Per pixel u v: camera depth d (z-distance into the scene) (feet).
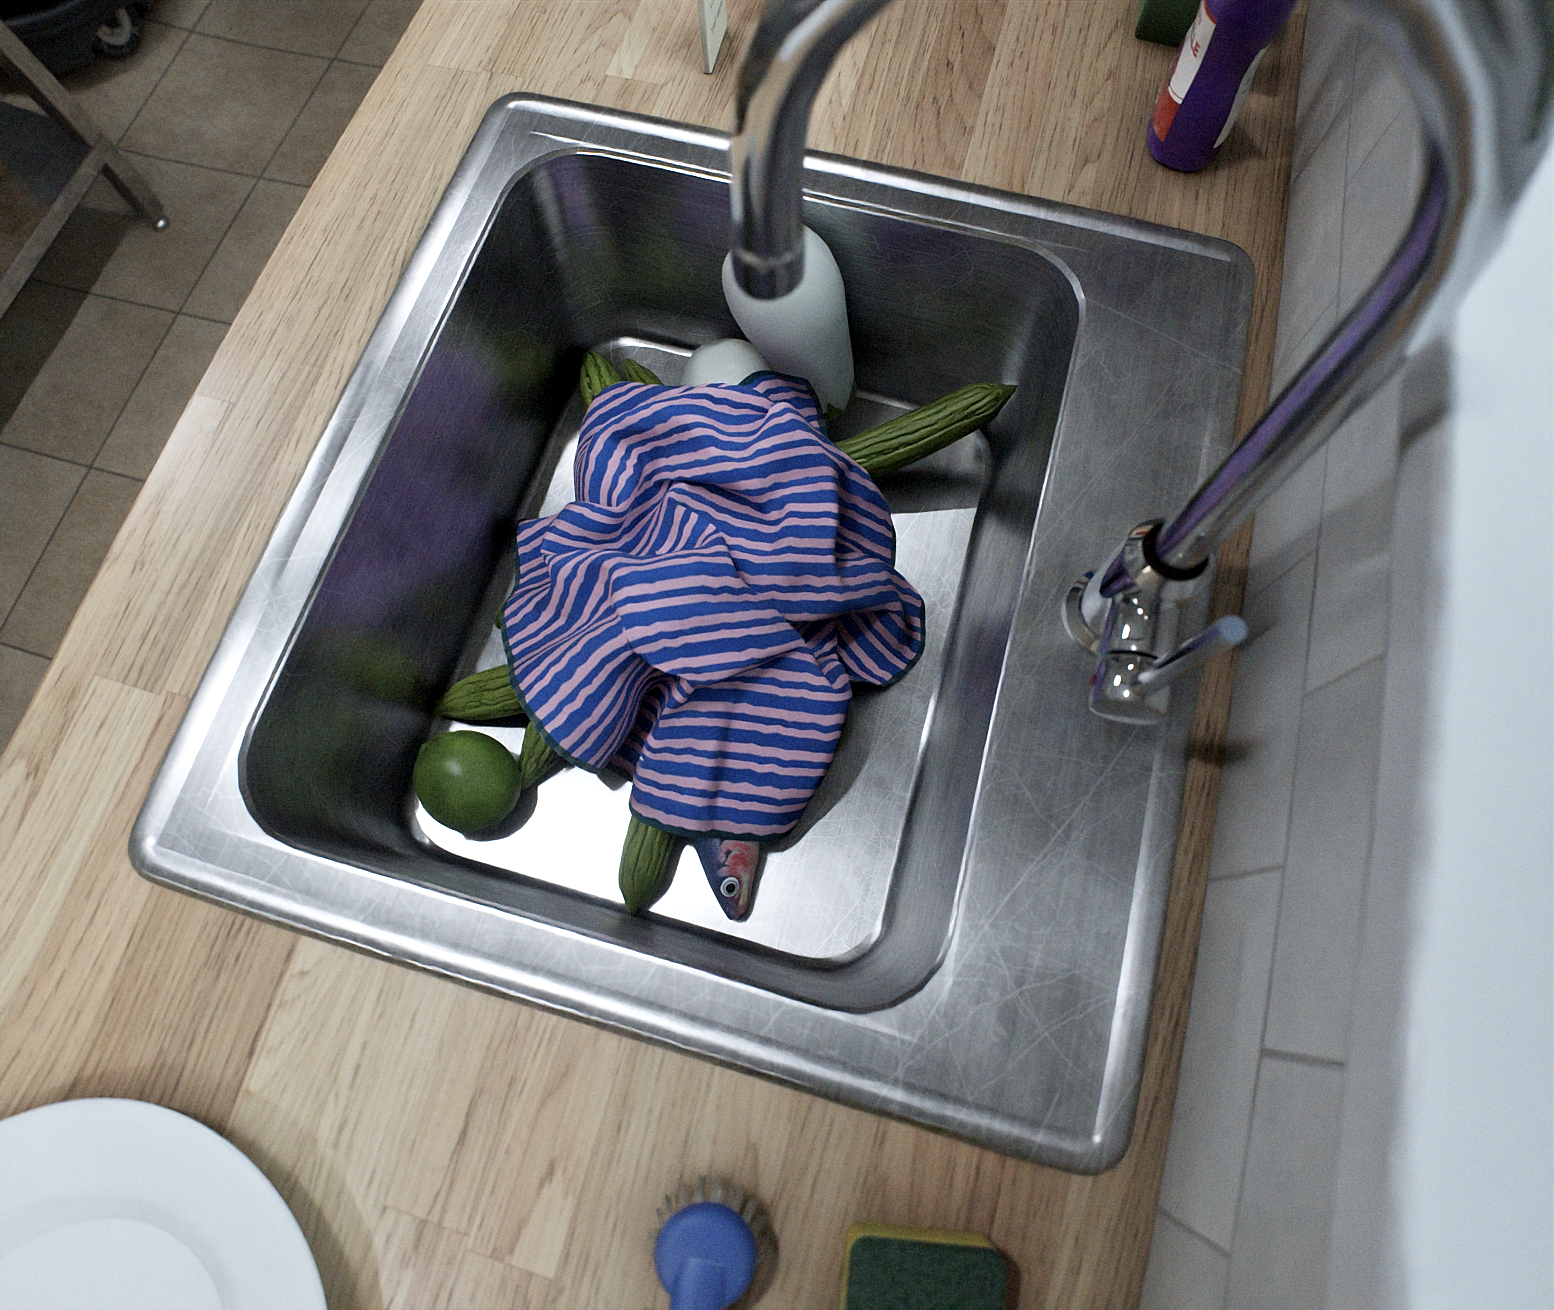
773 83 0.786
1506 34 0.605
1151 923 1.462
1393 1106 0.746
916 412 2.227
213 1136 1.311
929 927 1.611
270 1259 1.266
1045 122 2.008
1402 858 0.826
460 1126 1.390
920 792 2.071
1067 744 1.560
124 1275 1.311
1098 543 1.678
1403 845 0.829
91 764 1.570
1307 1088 1.055
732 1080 1.407
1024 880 1.490
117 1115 1.321
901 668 2.191
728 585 1.897
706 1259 1.231
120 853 1.522
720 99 2.035
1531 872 0.794
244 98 6.050
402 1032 1.432
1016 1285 1.315
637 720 2.128
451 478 2.007
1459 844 0.802
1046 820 1.520
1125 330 1.823
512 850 2.069
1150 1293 1.280
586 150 1.988
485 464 2.132
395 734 2.033
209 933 1.481
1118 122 2.008
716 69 2.064
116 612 1.660
